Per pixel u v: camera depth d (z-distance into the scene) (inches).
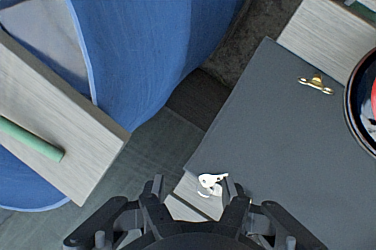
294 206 20.88
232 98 18.46
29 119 14.48
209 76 51.09
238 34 46.29
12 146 16.22
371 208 18.71
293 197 20.52
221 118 19.48
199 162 22.09
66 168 15.38
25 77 13.10
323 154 18.09
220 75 50.84
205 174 22.30
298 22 15.08
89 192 15.70
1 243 27.42
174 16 18.04
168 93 22.58
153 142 41.05
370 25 14.04
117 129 13.09
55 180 16.33
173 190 25.70
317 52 15.45
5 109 14.80
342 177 18.39
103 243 7.04
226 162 21.16
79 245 6.58
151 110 22.05
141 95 17.67
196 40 22.54
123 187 35.28
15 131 13.94
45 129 14.41
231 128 19.57
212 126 20.14
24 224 29.07
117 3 13.64
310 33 15.13
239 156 20.49
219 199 23.36
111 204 8.26
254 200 21.94
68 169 15.36
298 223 7.69
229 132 19.79
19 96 13.90
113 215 7.77
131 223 8.53
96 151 13.82
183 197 24.79
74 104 12.81
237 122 19.18
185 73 25.14
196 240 5.12
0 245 27.30
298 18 14.99
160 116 44.56
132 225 8.55
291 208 21.07
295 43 15.63
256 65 16.87
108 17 13.27
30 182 22.97
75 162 14.84
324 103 16.54
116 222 8.40
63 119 13.55
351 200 18.95
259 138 19.20
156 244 5.27
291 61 16.09
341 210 19.60
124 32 14.31
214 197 23.46
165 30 17.53
